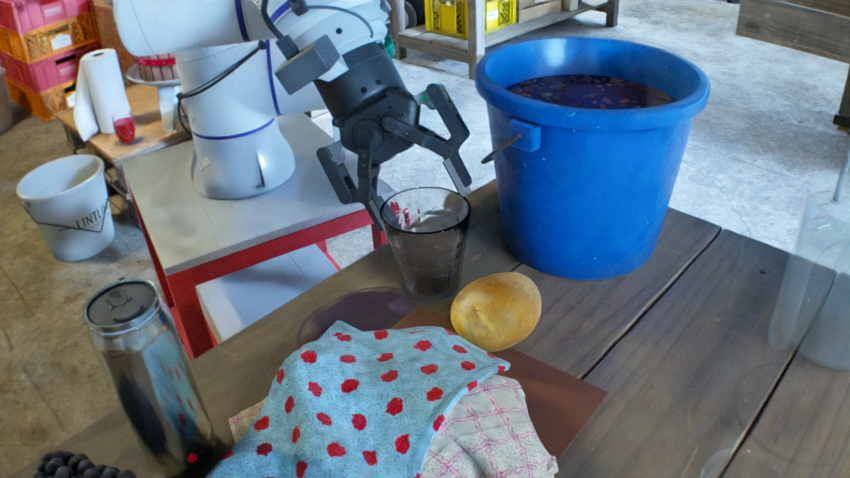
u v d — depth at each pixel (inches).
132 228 85.38
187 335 42.10
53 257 79.70
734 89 127.63
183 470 17.89
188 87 42.40
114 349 15.16
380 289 25.97
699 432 19.99
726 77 133.39
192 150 52.68
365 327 24.06
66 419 57.36
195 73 41.46
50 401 59.12
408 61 139.51
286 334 23.76
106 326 14.88
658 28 162.68
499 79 26.86
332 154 25.04
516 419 18.41
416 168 98.58
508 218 26.72
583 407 20.74
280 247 43.42
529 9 143.22
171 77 81.15
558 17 147.28
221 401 20.98
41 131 114.72
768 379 21.79
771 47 152.94
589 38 28.14
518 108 22.22
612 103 26.12
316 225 44.33
